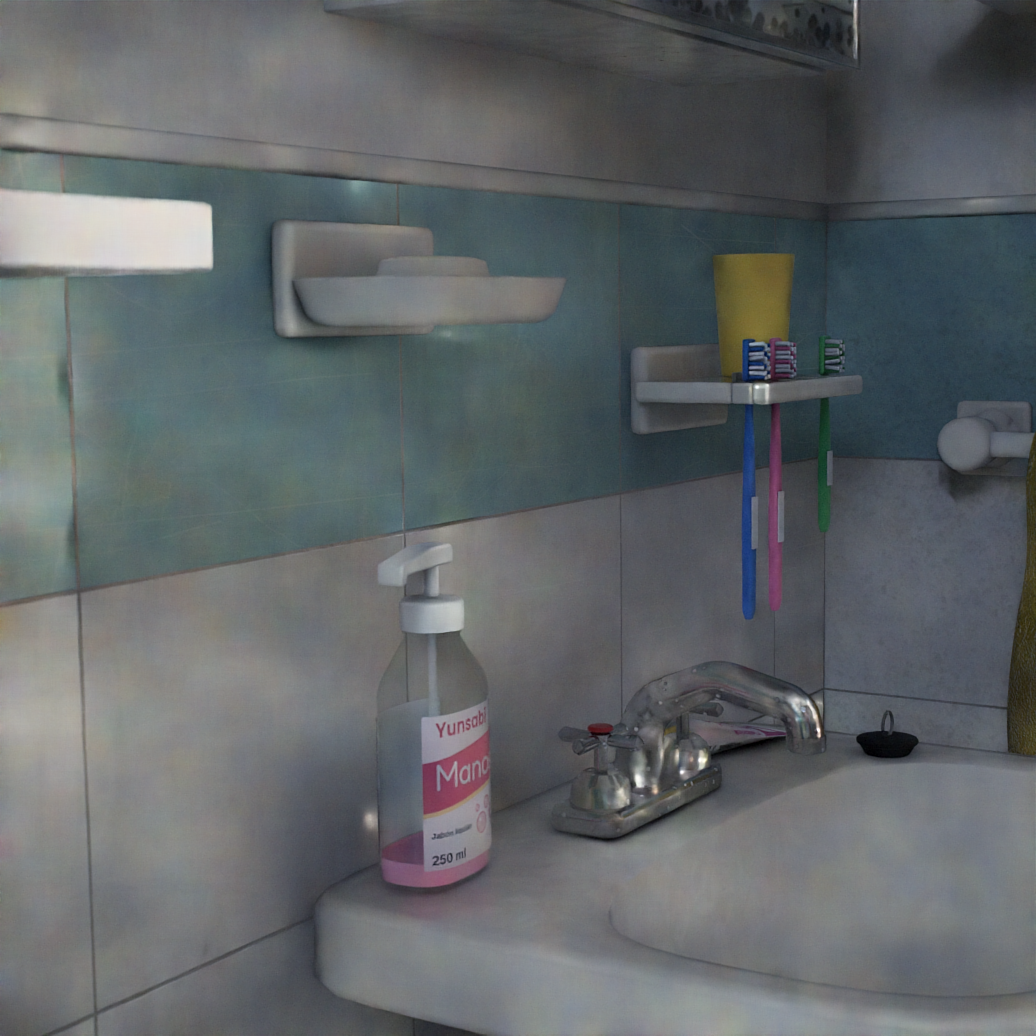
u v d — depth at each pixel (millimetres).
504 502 1125
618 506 1246
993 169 1438
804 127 1473
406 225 1026
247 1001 943
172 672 883
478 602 1106
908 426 1497
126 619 856
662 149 1274
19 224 524
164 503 873
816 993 812
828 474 1296
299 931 976
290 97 936
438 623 955
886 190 1487
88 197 547
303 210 950
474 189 1077
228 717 919
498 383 1113
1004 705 1477
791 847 1172
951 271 1465
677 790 1109
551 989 868
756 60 1148
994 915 1211
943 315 1472
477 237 1086
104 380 836
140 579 862
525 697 1157
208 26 883
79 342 822
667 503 1306
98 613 840
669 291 1293
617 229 1226
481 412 1099
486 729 982
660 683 1097
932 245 1471
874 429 1514
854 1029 789
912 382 1492
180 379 878
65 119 809
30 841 812
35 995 819
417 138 1031
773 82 1420
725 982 827
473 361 1089
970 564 1480
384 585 1025
